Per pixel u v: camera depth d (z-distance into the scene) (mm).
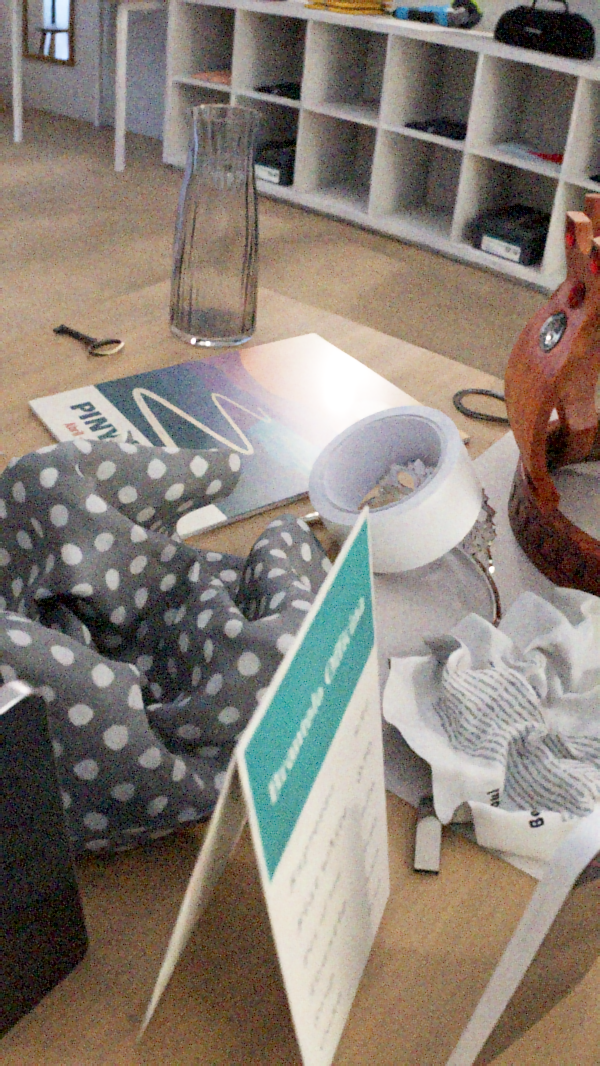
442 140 3061
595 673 515
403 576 573
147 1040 324
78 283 2780
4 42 4845
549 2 2963
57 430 665
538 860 410
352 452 595
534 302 3027
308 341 829
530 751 433
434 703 482
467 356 2606
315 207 3525
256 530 598
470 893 394
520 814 398
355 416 724
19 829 273
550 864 230
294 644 230
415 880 398
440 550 548
